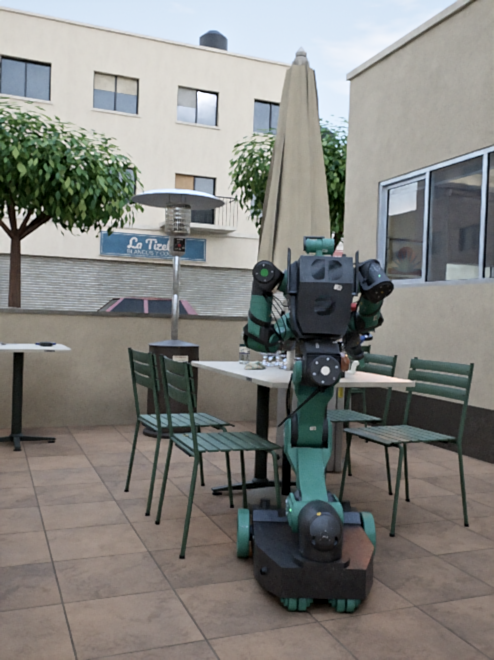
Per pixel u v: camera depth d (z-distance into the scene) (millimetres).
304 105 3374
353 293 2480
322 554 2234
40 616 2175
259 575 2404
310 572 2230
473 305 5049
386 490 3942
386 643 2071
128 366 5959
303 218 3317
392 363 3825
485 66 5000
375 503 3651
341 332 2424
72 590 2383
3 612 2196
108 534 2994
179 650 1983
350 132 6856
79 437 5278
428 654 2013
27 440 4963
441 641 2098
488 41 4978
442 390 3457
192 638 2059
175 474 4157
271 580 2302
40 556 2702
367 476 4280
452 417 5226
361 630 2151
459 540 3079
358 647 2039
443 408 5331
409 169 5869
